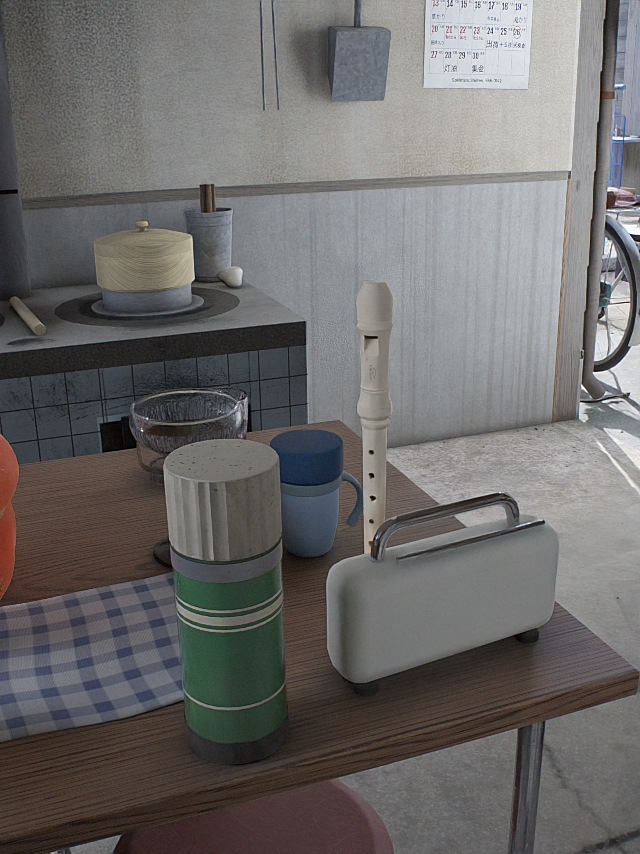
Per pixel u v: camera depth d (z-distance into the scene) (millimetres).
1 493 837
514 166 3080
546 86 3029
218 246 2662
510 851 914
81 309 2391
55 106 2530
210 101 2673
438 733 741
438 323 3164
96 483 1217
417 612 765
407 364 3172
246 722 687
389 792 1650
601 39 3045
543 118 3061
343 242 2953
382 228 2984
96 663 828
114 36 2527
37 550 1039
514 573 803
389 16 2776
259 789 696
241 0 2613
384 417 790
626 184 9967
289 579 970
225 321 2234
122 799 667
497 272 3183
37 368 2042
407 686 791
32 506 1151
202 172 2729
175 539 650
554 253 3240
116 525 1097
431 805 1618
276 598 675
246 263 2863
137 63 2570
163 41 2576
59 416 2093
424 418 3263
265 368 2233
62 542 1057
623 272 4775
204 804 682
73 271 2688
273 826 988
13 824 643
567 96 3067
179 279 2330
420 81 2874
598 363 3911
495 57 2933
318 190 2868
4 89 2365
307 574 979
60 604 925
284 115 2760
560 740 1773
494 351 3278
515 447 3234
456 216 3063
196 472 633
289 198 2846
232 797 689
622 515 2707
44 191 2590
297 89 2749
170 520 654
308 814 1004
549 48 2990
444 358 3216
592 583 2338
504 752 1745
